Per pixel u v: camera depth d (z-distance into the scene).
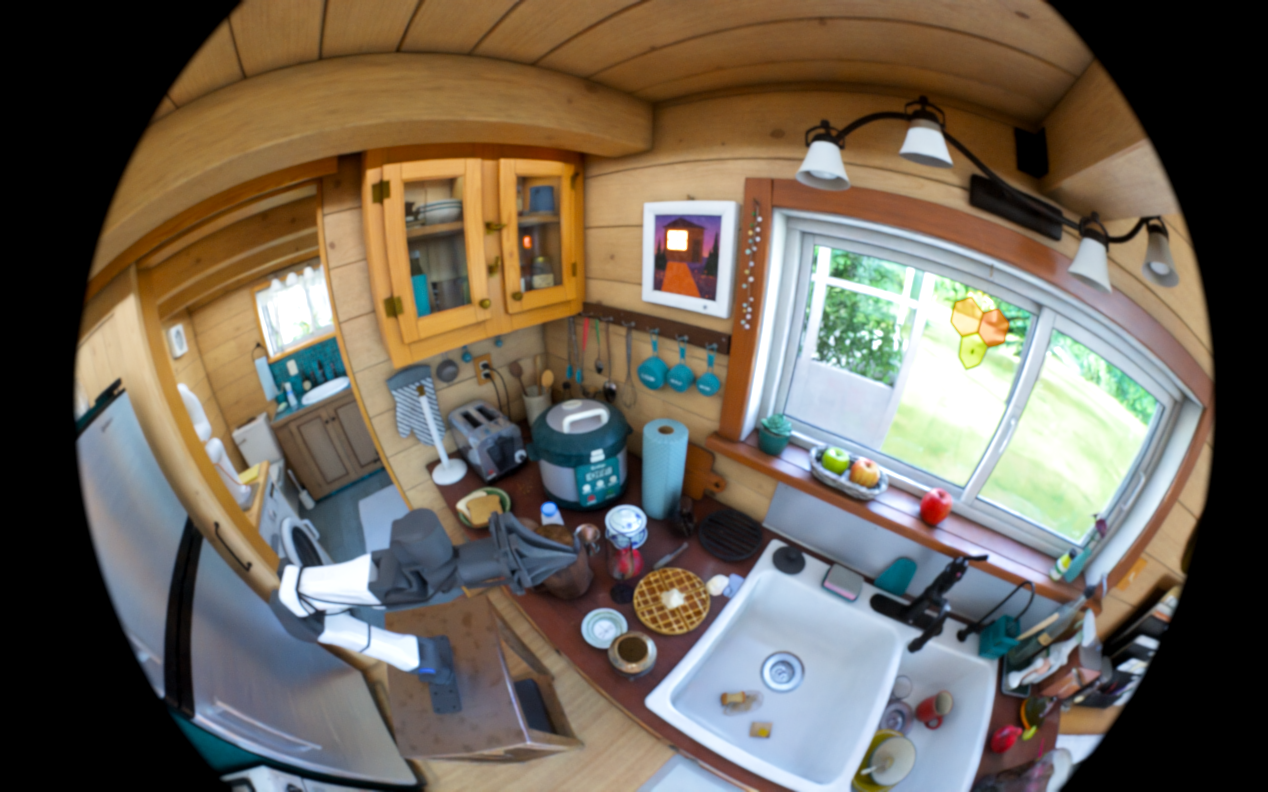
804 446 0.795
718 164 0.578
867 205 0.415
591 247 0.928
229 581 0.276
